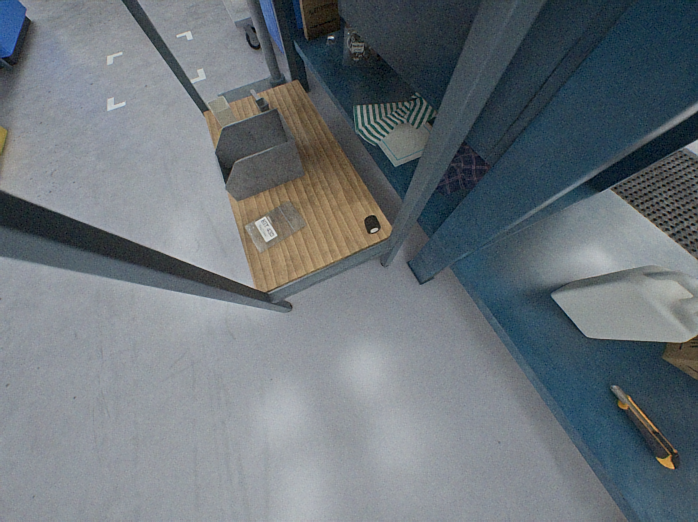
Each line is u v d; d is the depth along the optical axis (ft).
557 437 2.086
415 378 2.356
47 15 6.867
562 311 1.720
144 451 2.270
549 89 0.917
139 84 4.970
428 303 2.651
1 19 5.687
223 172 2.368
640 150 1.770
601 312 1.457
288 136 2.308
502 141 1.195
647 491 1.304
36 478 2.244
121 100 4.773
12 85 5.345
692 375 1.489
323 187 2.414
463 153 2.398
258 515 2.019
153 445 2.285
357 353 2.491
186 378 2.513
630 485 1.319
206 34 5.667
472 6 1.053
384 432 2.193
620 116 0.660
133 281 0.835
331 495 2.037
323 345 2.549
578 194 2.117
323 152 2.620
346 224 2.210
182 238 3.264
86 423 2.406
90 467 2.249
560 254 1.898
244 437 2.257
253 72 4.840
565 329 1.670
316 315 2.688
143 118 4.469
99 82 5.121
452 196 2.206
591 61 0.667
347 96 2.937
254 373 2.484
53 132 4.496
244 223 2.301
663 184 3.023
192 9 6.307
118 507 2.110
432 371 2.370
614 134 0.687
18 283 3.158
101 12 6.669
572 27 0.784
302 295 2.798
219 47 5.364
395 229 1.874
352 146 3.756
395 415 2.241
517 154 0.988
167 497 2.114
